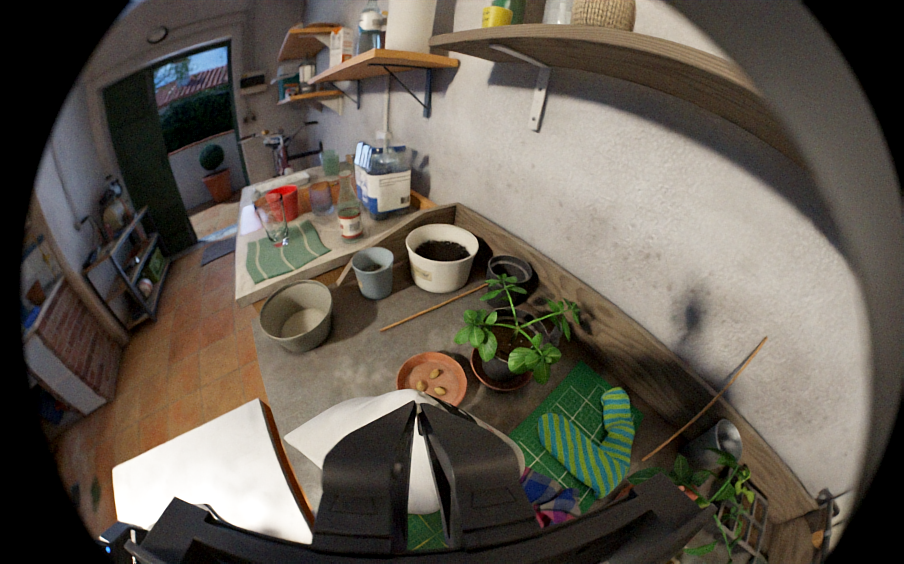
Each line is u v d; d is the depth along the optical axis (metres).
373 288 0.495
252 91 1.336
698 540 0.186
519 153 0.471
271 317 0.397
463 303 0.552
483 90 0.454
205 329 1.203
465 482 0.056
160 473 0.159
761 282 0.210
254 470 0.249
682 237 0.298
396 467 0.058
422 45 0.393
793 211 0.140
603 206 0.388
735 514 0.164
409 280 0.584
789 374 0.181
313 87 0.886
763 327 0.219
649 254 0.354
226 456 0.245
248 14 0.772
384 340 0.454
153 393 0.747
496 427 0.362
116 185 0.673
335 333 0.446
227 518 0.175
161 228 1.444
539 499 0.265
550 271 0.494
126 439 0.450
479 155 0.555
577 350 0.493
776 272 0.186
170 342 1.033
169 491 0.148
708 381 0.318
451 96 0.525
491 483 0.057
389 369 0.412
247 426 0.296
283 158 1.284
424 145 0.692
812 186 0.103
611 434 0.334
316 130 1.658
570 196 0.429
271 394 0.330
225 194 2.649
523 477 0.283
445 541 0.226
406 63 0.435
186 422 0.751
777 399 0.200
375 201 0.648
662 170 0.283
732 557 0.130
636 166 0.312
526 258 0.530
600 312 0.435
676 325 0.351
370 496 0.050
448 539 0.067
